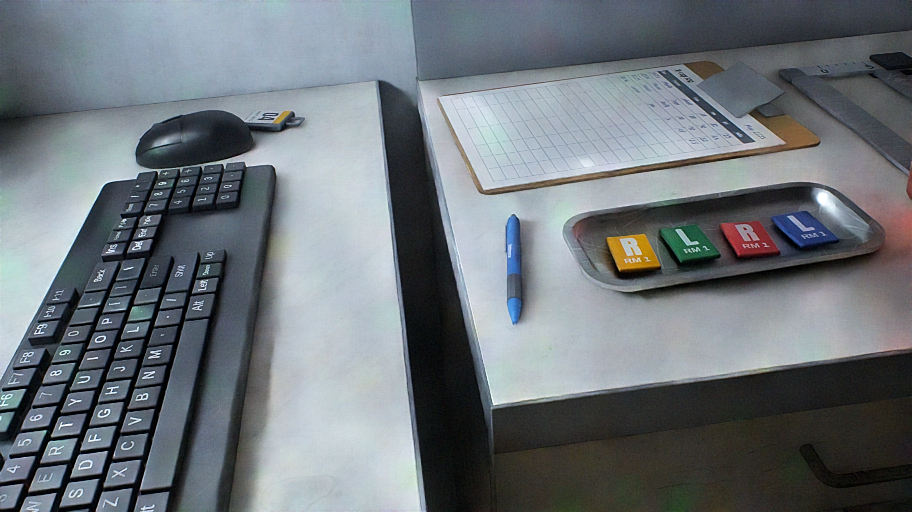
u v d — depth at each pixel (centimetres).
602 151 73.0
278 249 62.9
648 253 58.0
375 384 49.1
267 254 62.4
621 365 49.3
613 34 91.4
